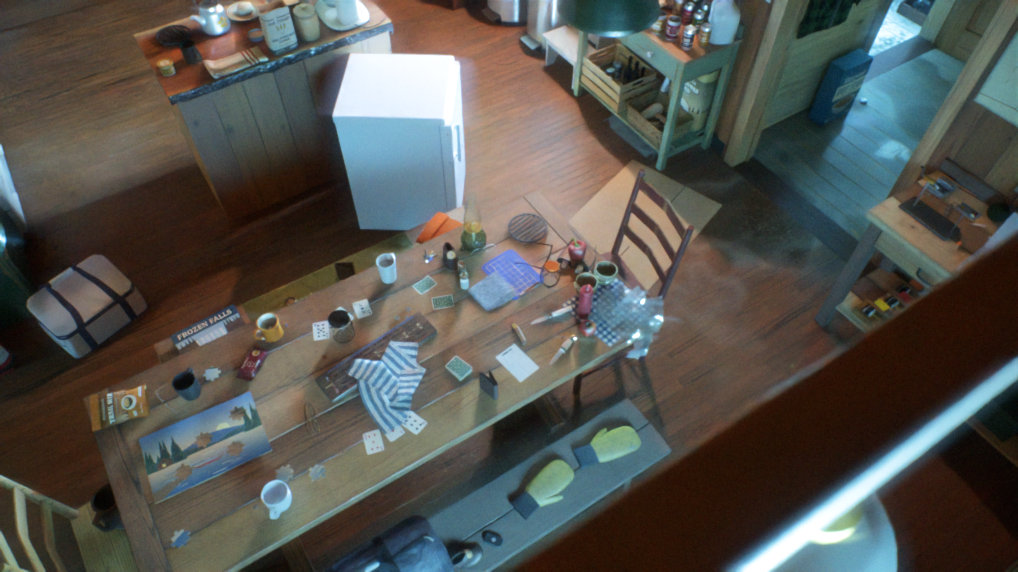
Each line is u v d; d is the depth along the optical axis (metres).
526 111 4.968
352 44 3.943
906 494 3.302
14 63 5.268
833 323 3.887
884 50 5.436
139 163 4.624
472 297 3.027
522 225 3.257
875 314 3.682
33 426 3.483
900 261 3.235
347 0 3.813
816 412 0.555
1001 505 3.273
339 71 4.024
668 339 3.817
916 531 3.197
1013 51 2.917
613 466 2.898
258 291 3.996
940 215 3.204
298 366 2.815
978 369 0.580
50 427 3.481
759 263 4.143
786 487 0.518
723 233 4.284
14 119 4.882
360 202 4.087
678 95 4.146
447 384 2.770
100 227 4.282
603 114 4.954
